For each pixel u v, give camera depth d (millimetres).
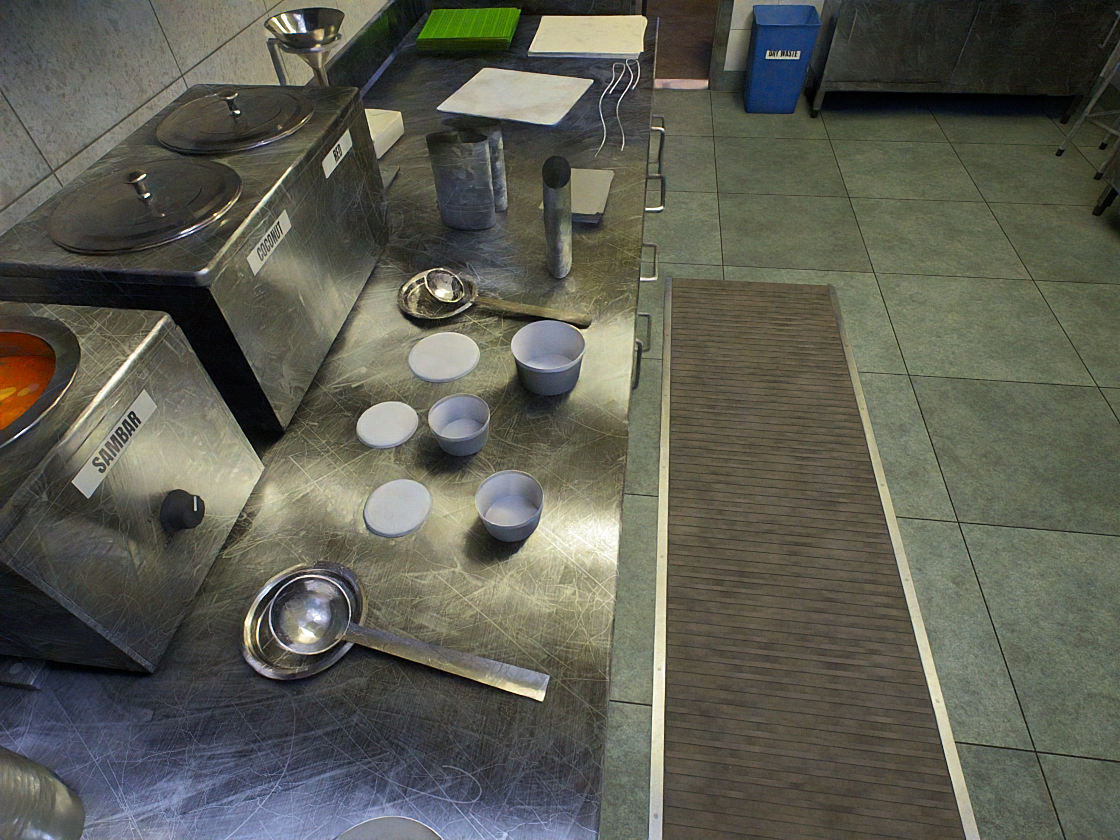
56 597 479
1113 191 2536
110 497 523
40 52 734
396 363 875
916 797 1260
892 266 2435
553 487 728
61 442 473
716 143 3155
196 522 601
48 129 751
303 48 993
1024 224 2598
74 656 578
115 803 528
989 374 2036
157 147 797
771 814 1247
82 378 518
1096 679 1403
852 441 1865
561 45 1645
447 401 778
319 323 847
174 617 610
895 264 2443
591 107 1415
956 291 2322
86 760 550
